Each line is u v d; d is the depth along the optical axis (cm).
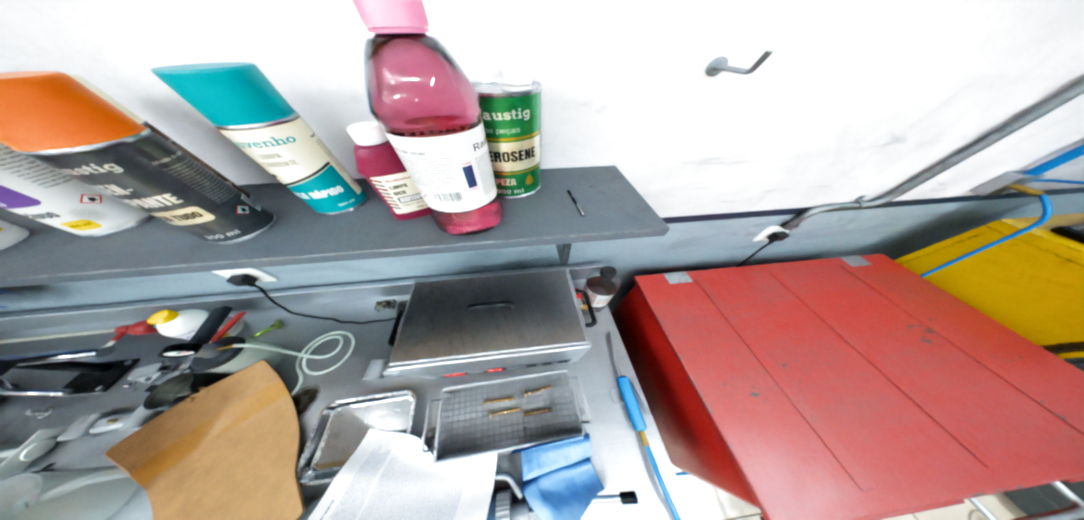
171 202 22.7
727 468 45.9
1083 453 42.8
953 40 32.4
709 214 60.8
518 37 27.1
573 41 27.9
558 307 47.5
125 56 24.9
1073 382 51.3
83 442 48.7
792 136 43.0
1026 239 61.3
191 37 24.2
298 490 41.4
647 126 38.2
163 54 25.0
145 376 56.6
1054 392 49.9
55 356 47.4
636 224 30.3
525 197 35.2
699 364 54.2
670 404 63.3
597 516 41.2
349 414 52.0
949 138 47.6
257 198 35.2
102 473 45.3
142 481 41.8
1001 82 38.5
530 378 57.4
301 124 25.0
